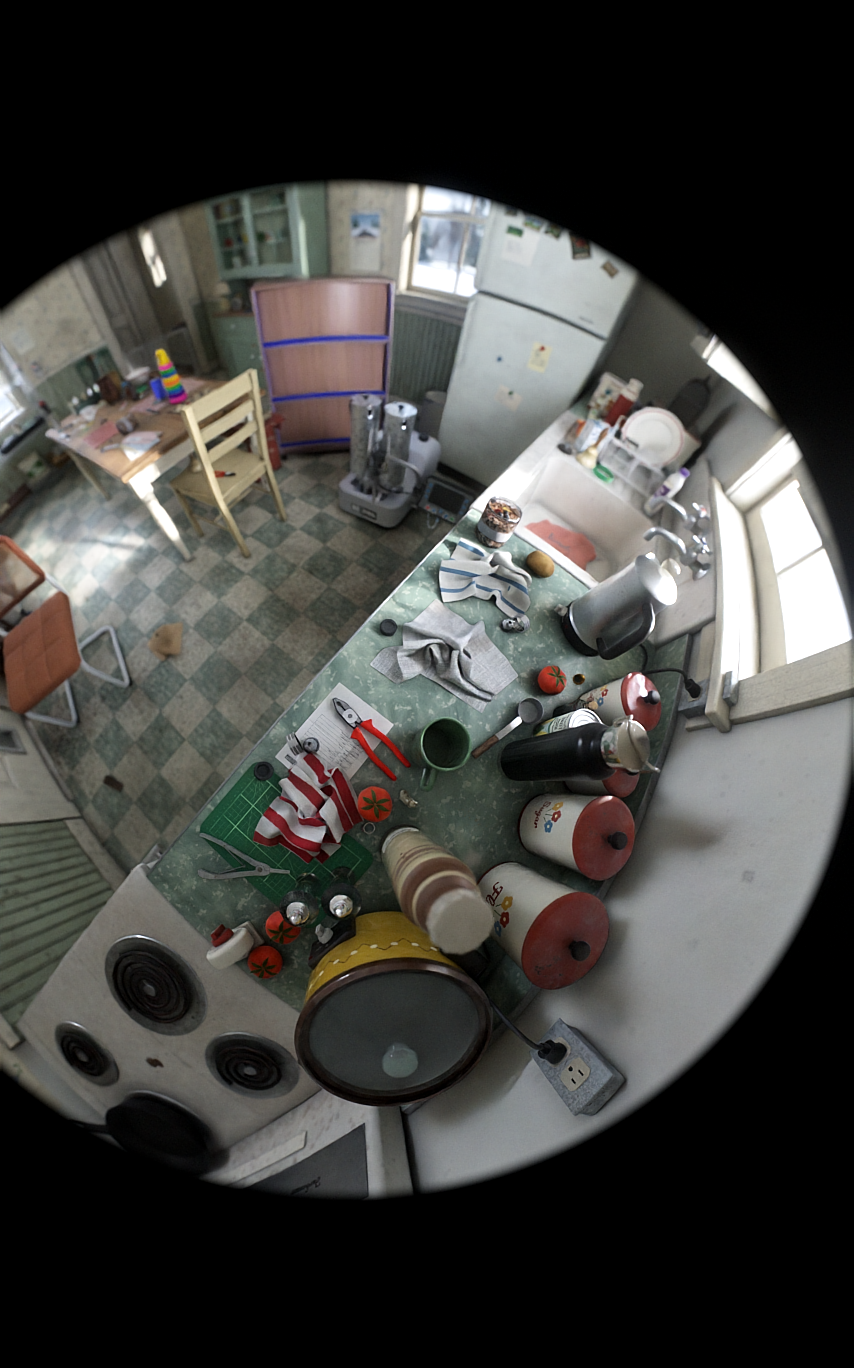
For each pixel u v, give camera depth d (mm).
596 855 308
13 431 1567
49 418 1172
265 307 1022
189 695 1492
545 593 606
